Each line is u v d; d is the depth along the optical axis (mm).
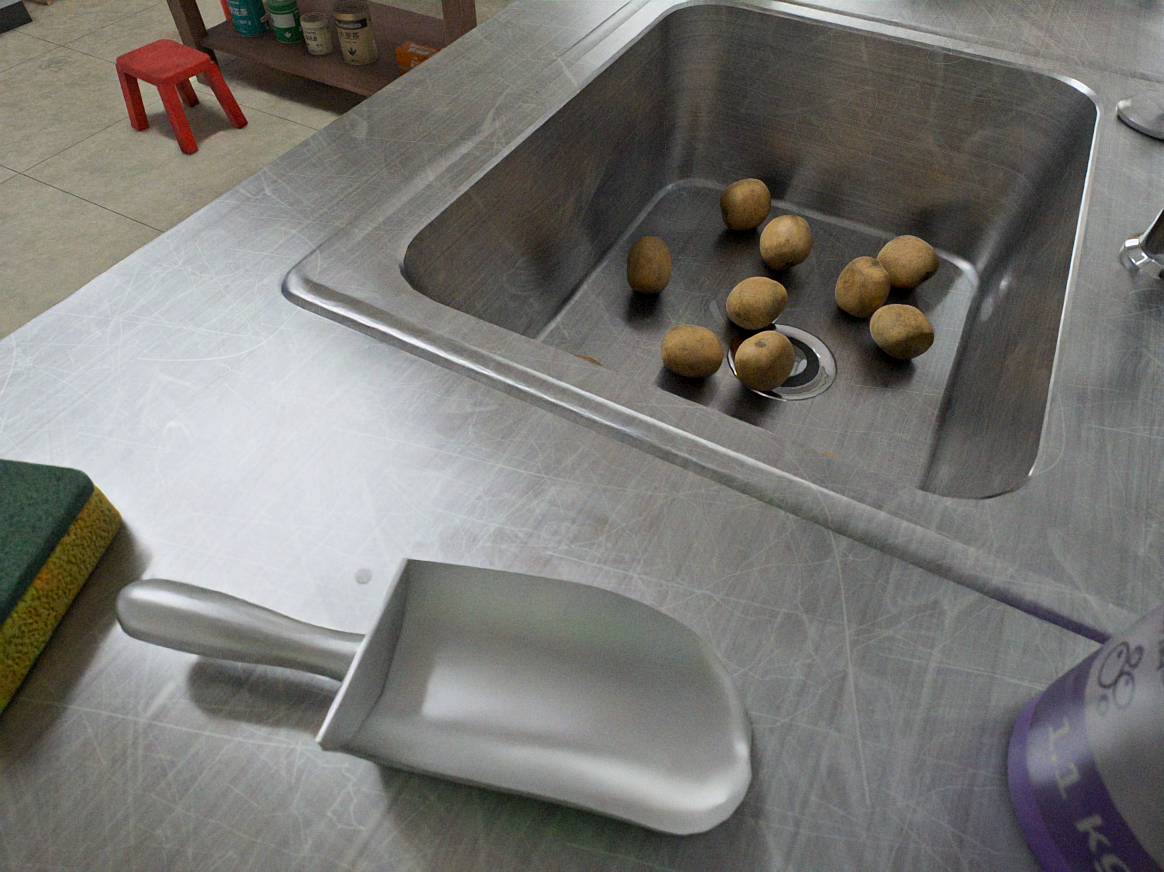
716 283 679
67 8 2799
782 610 288
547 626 269
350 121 520
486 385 361
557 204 584
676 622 265
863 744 256
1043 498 321
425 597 272
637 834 237
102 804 240
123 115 2301
